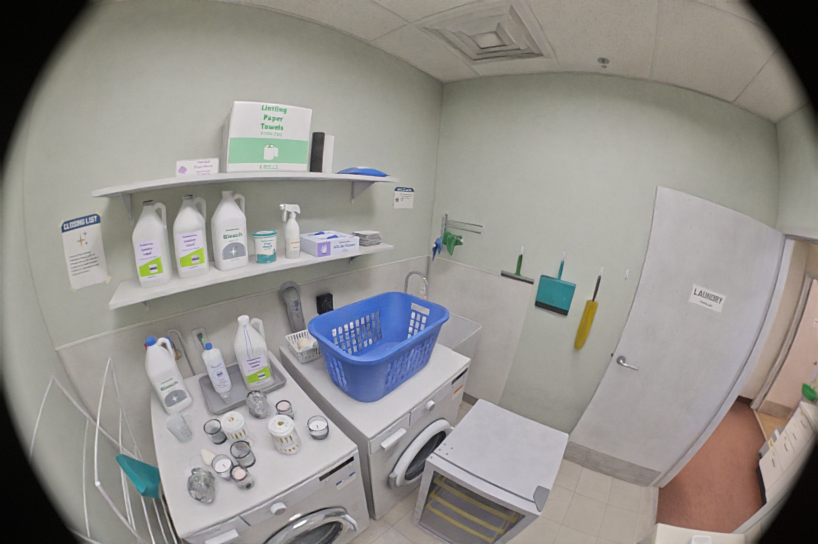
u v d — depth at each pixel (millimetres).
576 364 1521
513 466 775
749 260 574
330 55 1008
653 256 1013
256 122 716
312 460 641
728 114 499
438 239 1867
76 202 333
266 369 894
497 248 1778
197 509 333
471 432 955
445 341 2140
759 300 531
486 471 762
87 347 433
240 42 644
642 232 1119
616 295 1290
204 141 739
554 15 643
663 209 925
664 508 755
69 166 256
